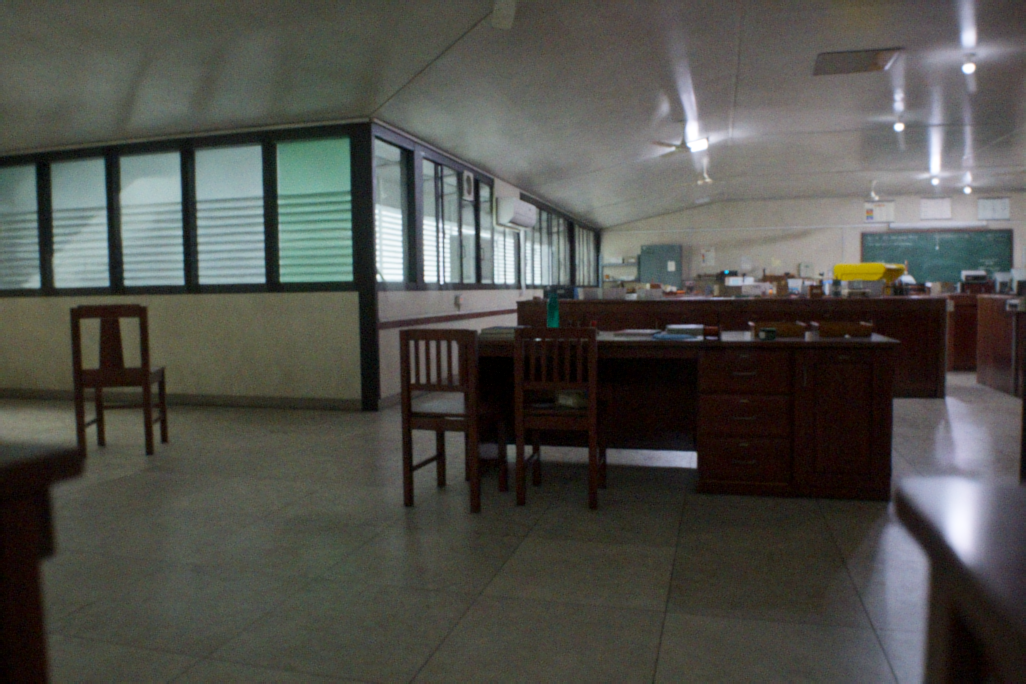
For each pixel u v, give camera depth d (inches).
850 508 130.72
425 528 123.84
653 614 89.55
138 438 203.62
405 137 266.53
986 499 17.75
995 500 17.65
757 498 138.37
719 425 139.95
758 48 245.39
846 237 648.09
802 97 309.65
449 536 119.64
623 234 697.63
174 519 129.47
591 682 74.02
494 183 369.82
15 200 290.12
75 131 259.05
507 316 397.26
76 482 155.38
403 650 81.26
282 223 259.78
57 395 280.20
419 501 139.94
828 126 366.19
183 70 214.06
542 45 208.56
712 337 145.14
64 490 148.90
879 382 132.28
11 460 21.64
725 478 140.42
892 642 80.63
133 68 213.66
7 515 21.25
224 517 130.62
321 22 187.50
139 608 92.17
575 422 133.25
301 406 253.05
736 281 455.75
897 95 305.76
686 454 176.42
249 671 76.63
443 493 145.34
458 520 128.01
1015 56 251.30
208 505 138.14
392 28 189.06
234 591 97.73
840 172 514.93
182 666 77.57
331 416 237.62
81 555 111.16
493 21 171.57
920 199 630.77
